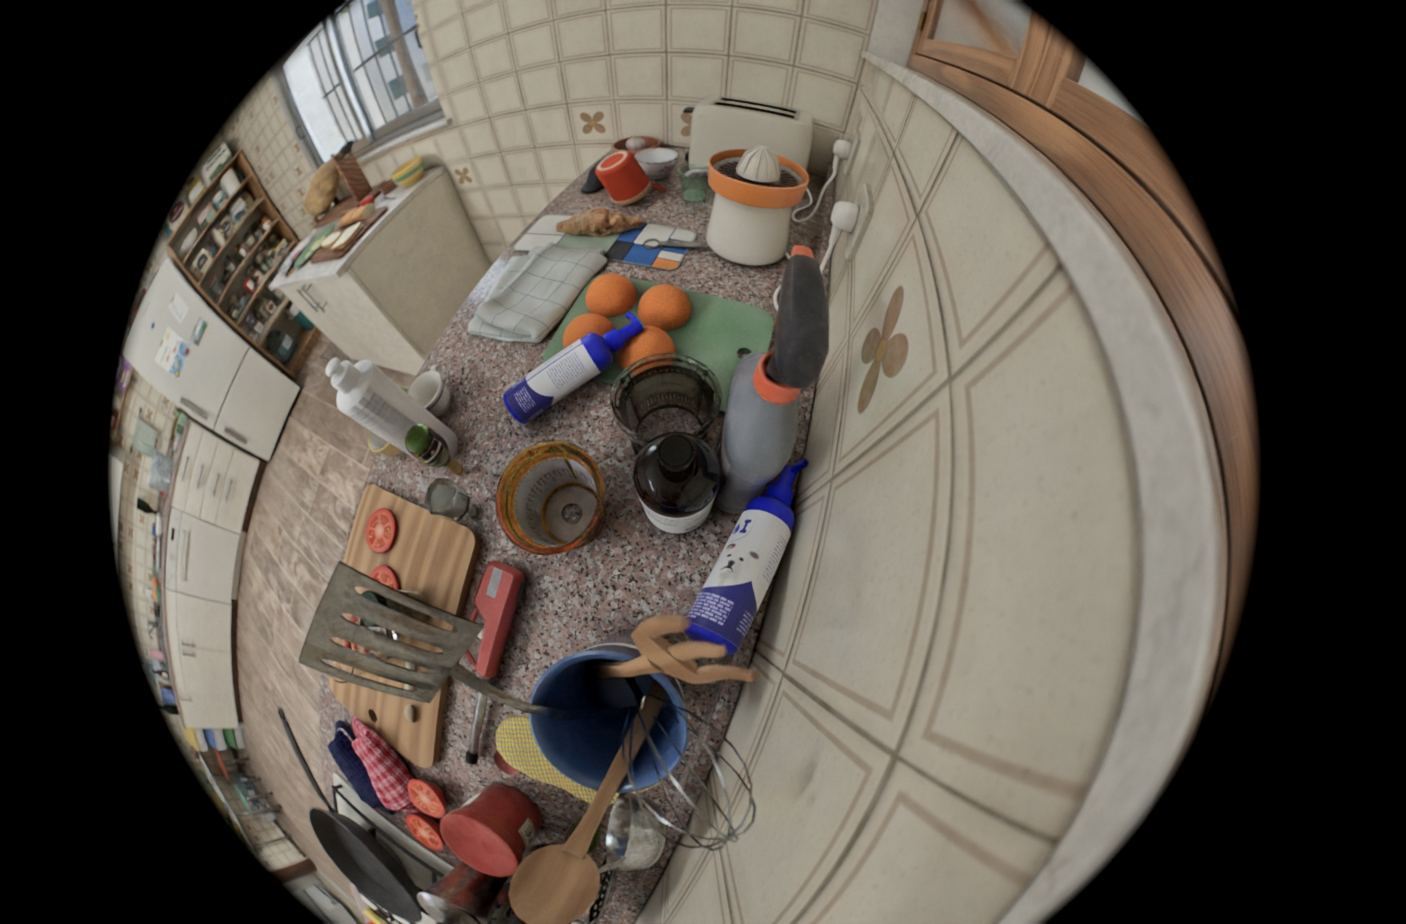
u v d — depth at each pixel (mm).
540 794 296
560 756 194
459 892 128
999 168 63
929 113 128
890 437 180
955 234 123
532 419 448
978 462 98
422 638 149
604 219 528
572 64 474
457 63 391
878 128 267
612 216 534
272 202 655
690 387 414
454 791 281
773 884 85
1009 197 73
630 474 426
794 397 228
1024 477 73
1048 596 52
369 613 122
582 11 303
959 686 71
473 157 783
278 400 1318
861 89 367
